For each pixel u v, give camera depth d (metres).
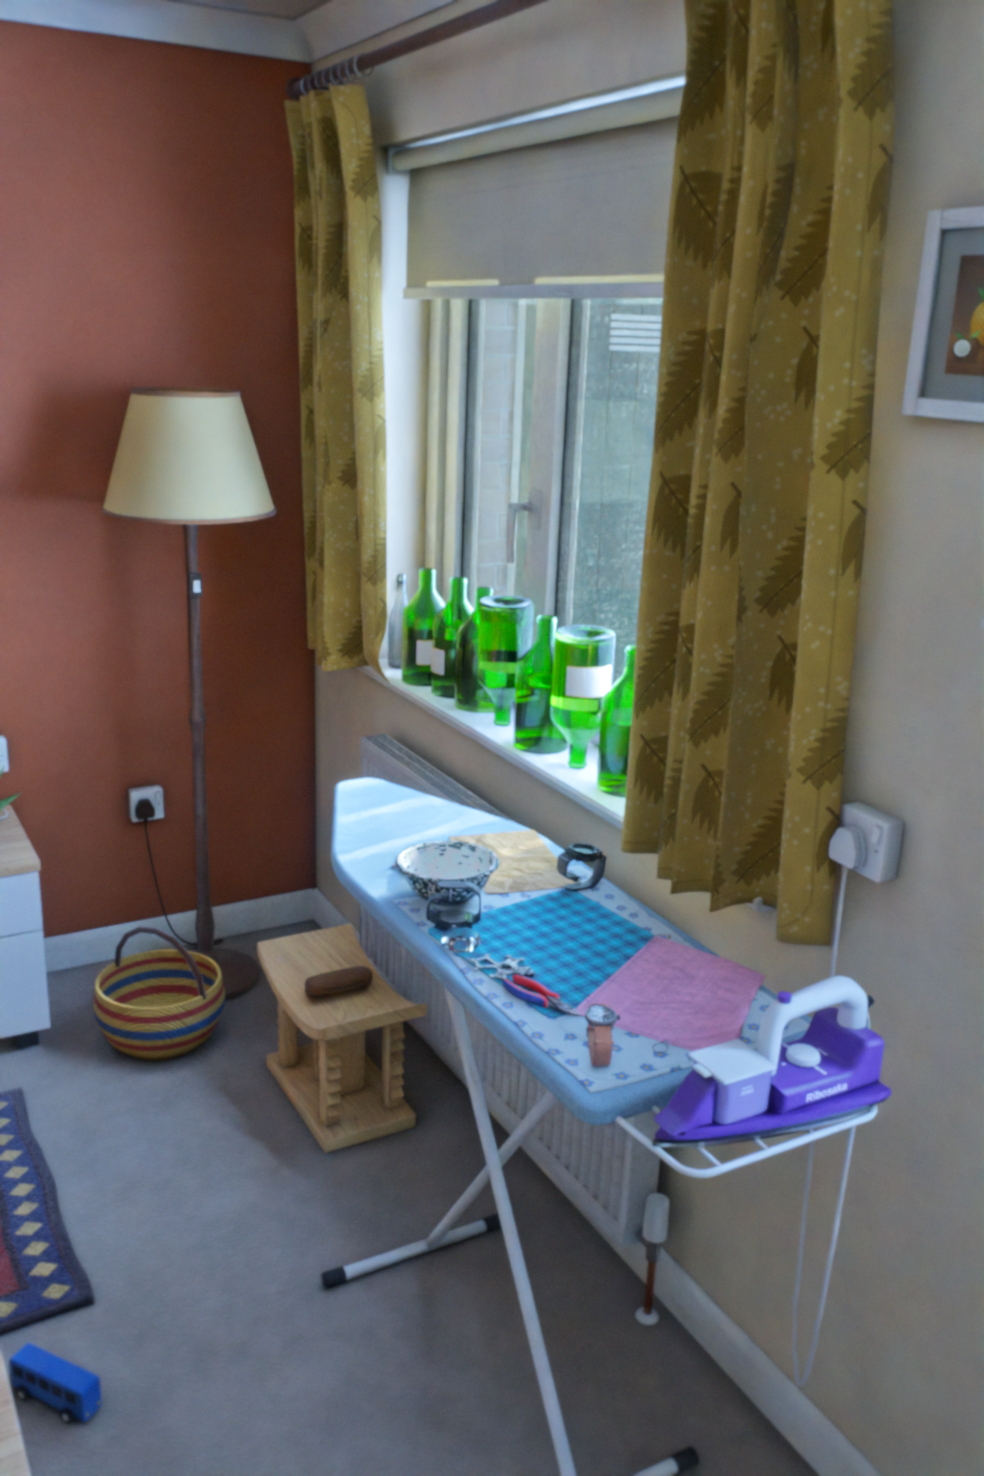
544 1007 1.622
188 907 3.607
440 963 1.740
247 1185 2.622
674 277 1.804
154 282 3.083
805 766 1.727
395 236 2.933
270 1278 2.369
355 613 3.101
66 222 2.950
